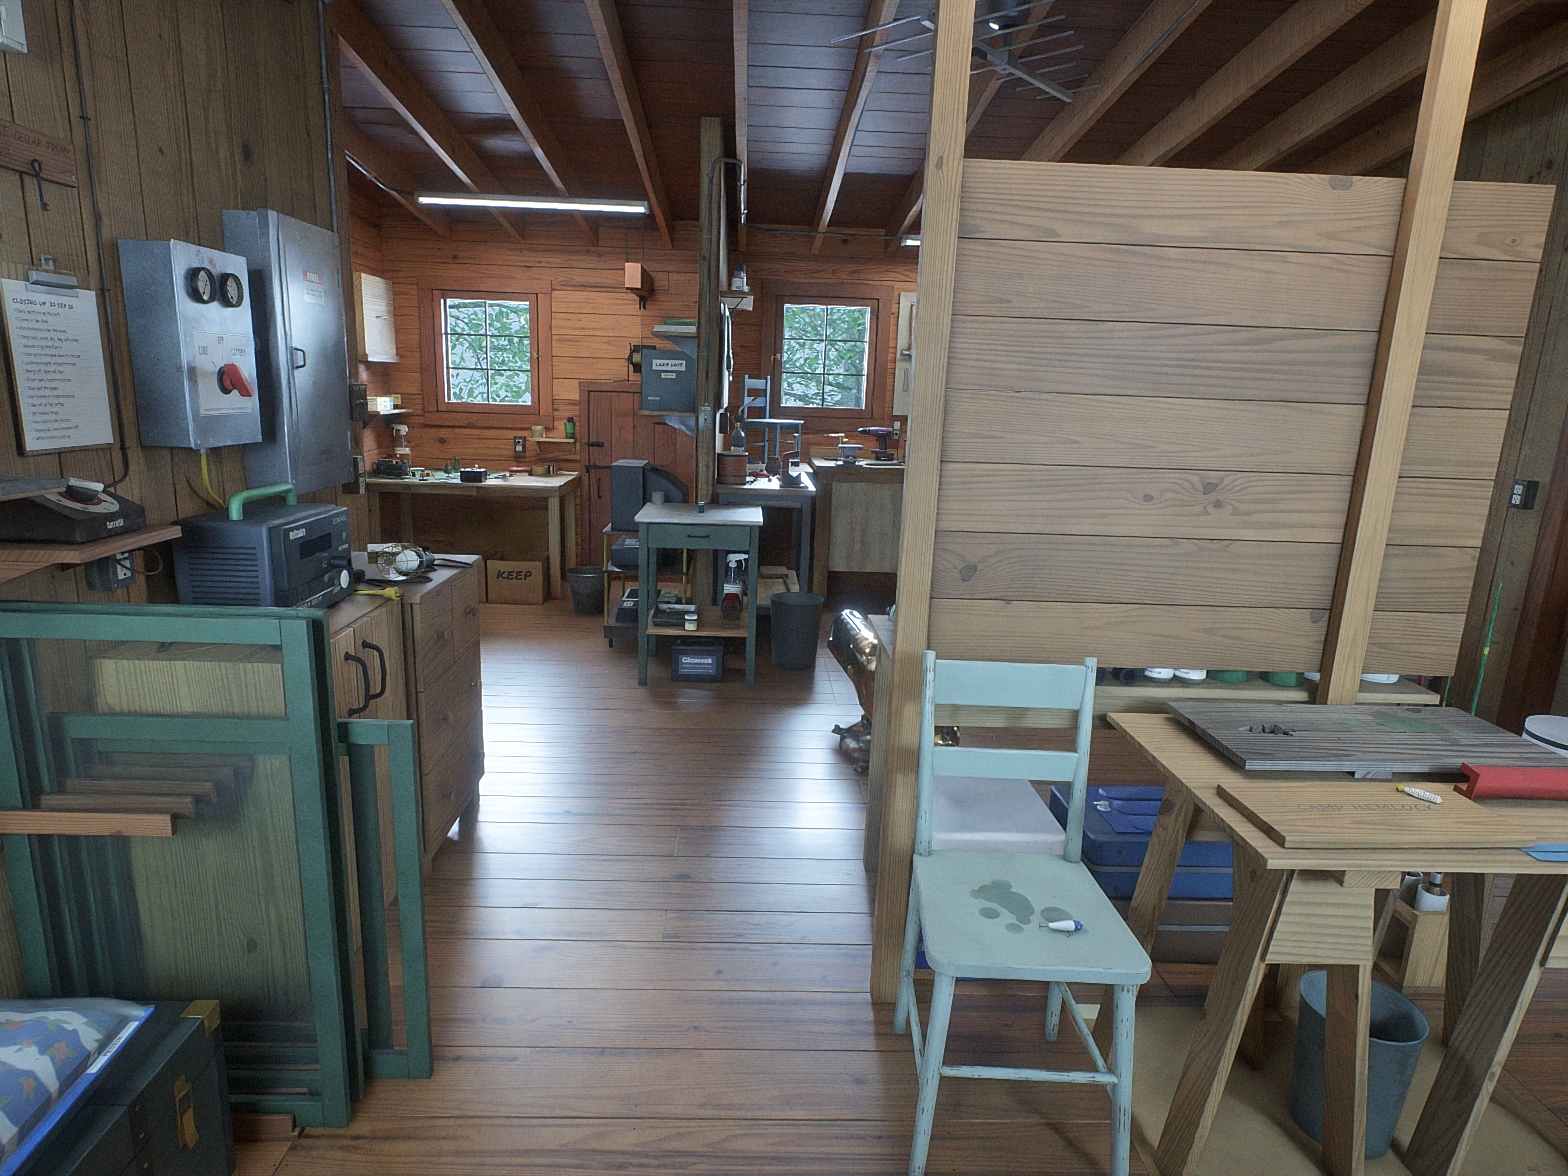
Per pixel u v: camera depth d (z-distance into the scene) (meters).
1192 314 1.795
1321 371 1.826
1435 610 1.944
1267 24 3.173
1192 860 2.213
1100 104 3.481
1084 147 4.342
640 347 5.714
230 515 1.883
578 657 4.550
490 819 2.862
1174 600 1.924
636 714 3.804
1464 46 1.664
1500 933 1.571
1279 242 1.769
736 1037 1.948
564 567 6.240
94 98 1.696
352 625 2.004
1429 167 1.708
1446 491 1.888
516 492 5.561
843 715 3.885
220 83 2.095
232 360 1.980
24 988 1.589
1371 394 1.831
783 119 4.128
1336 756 1.636
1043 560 1.897
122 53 1.768
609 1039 1.928
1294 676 2.027
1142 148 4.183
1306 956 1.477
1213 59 3.437
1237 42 3.304
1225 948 1.569
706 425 4.382
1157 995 2.135
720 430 4.995
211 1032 1.461
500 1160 1.622
